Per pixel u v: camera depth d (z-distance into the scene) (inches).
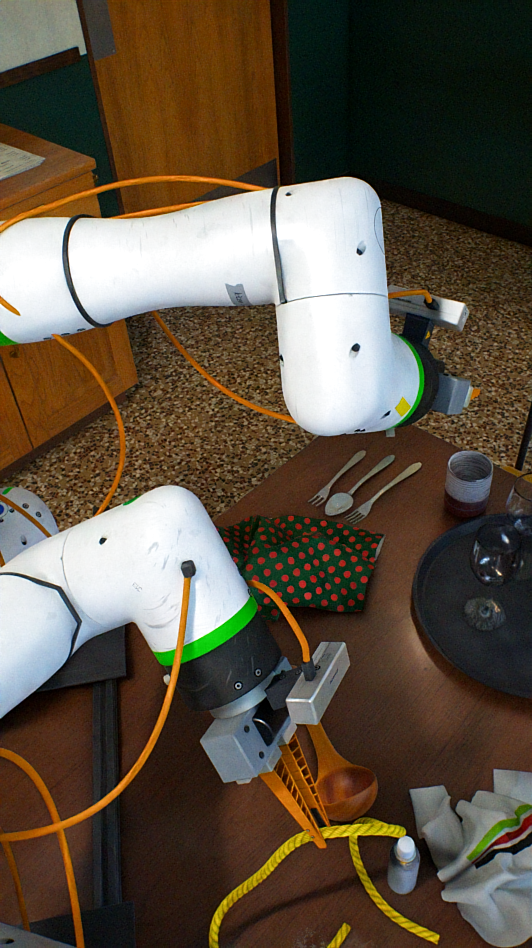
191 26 118.92
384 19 135.70
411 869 36.72
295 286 27.79
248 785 42.87
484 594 50.91
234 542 53.88
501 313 125.81
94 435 109.53
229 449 106.04
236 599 27.95
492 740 43.99
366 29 139.06
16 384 96.04
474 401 110.59
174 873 39.82
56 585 27.60
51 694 47.49
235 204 28.51
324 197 27.50
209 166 133.64
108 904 37.83
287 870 39.64
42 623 26.76
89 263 29.63
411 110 141.77
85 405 106.02
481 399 110.82
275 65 135.39
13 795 43.14
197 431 109.02
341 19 139.03
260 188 30.93
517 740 43.92
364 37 140.18
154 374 118.92
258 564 49.94
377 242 28.16
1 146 93.24
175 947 37.43
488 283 132.36
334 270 27.31
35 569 28.34
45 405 101.23
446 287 132.14
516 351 118.41
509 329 122.56
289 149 143.65
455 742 44.02
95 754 43.33
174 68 119.87
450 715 45.20
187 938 37.68
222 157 134.97
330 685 27.72
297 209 27.59
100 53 109.59
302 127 143.44
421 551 53.95
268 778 29.30
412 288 132.45
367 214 27.78
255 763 27.70
